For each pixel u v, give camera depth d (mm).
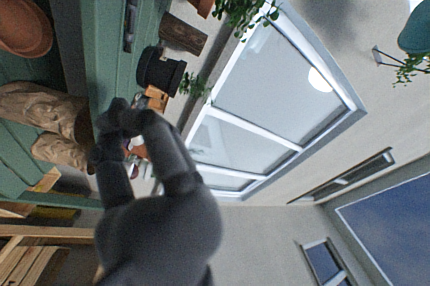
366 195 2451
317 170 1430
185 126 678
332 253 2165
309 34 489
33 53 240
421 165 1903
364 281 1878
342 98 809
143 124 97
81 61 428
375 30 459
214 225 79
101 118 111
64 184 1005
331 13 412
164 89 350
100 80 165
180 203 73
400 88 701
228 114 810
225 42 443
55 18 334
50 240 755
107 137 121
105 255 71
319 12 408
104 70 165
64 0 312
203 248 70
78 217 907
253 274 1266
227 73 624
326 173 1560
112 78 196
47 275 624
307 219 2439
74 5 324
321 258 1958
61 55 403
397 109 846
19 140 343
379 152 1378
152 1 230
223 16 401
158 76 319
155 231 67
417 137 1263
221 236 83
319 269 1774
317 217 2662
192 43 368
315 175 1537
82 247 842
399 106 825
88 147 456
